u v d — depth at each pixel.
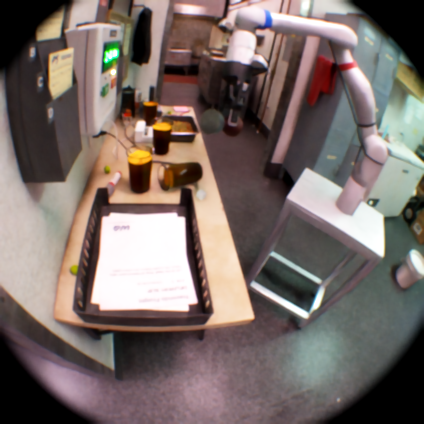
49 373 0.654
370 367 0.869
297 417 0.681
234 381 0.876
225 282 0.492
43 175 0.277
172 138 0.909
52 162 0.268
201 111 3.472
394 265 1.604
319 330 1.130
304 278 1.294
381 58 1.046
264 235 1.682
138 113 1.139
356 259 1.616
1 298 0.174
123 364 0.854
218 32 5.425
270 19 0.432
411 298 1.296
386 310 1.224
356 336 1.078
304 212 0.799
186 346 1.003
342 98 1.318
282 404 0.762
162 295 0.438
